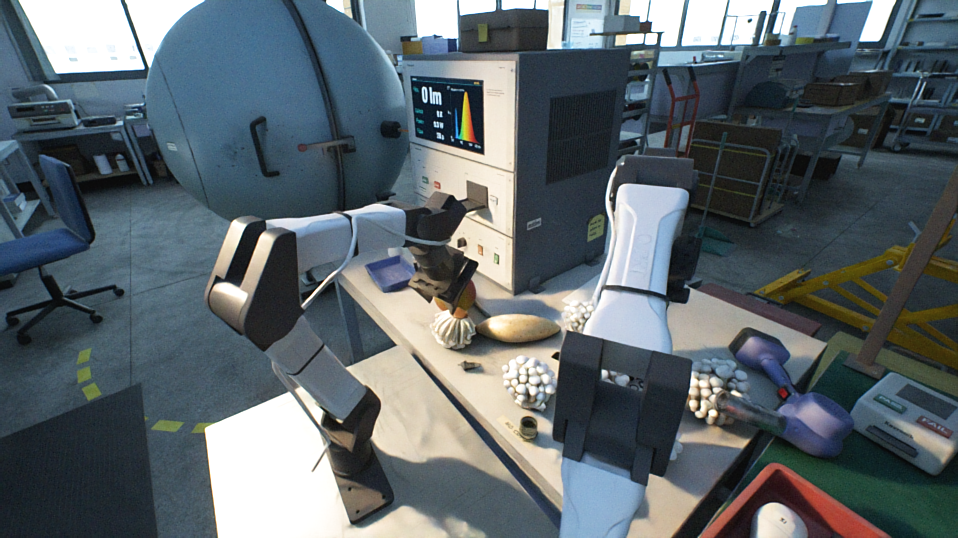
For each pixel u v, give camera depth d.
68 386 1.905
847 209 3.522
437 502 0.612
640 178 0.419
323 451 0.629
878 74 3.988
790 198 3.803
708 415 0.716
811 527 0.559
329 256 0.503
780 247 2.930
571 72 0.937
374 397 0.628
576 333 0.317
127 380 1.929
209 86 1.269
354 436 0.605
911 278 0.738
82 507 1.384
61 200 2.286
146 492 1.423
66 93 4.711
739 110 3.715
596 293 0.401
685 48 8.470
